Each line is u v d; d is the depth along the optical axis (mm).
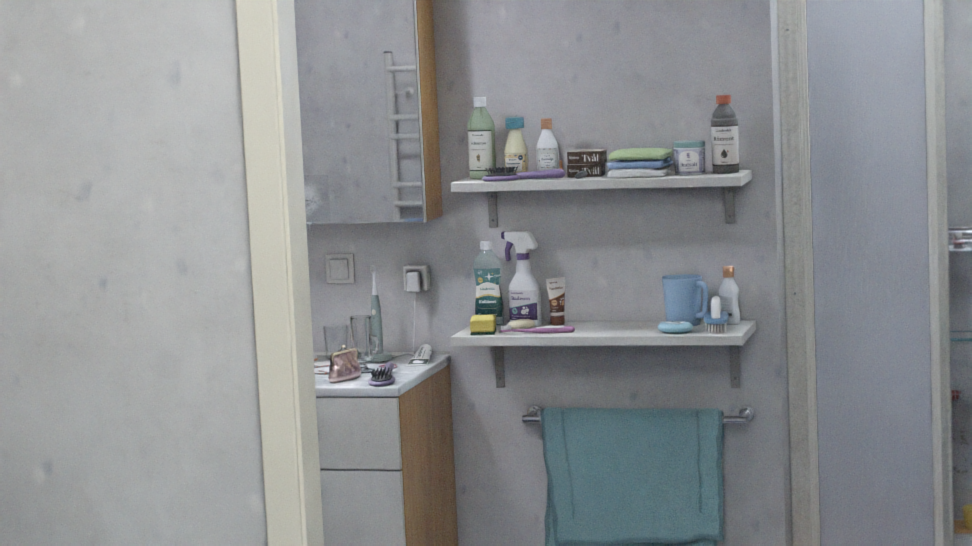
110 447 3423
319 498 3415
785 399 5767
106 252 3381
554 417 5740
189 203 3335
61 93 3366
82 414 3428
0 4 3372
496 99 5778
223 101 3299
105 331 3399
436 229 5867
